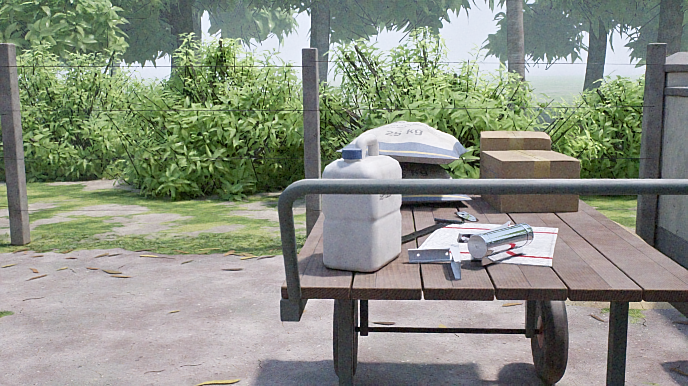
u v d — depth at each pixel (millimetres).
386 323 3406
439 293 1431
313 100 4796
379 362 2956
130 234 5455
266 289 3988
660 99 4666
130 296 3883
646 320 3432
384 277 1506
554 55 21558
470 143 6363
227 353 3066
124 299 3831
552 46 21469
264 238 5184
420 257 1622
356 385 2737
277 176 8098
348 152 1521
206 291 3961
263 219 6053
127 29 15918
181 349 3115
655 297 1411
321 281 1481
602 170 6885
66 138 8715
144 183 7317
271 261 4598
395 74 6778
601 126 6917
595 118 7027
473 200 2426
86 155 8442
